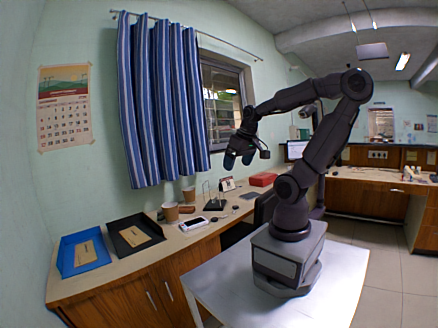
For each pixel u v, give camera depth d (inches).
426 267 24.32
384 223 59.42
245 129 19.44
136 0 33.71
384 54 42.54
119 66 31.14
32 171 23.88
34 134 23.61
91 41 28.94
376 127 280.88
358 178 51.35
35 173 24.44
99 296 17.86
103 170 36.46
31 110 22.21
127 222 37.12
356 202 71.68
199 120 48.49
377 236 53.75
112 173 38.12
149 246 28.24
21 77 16.33
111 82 35.27
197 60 50.29
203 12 52.03
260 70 80.54
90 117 32.96
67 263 20.67
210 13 54.49
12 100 14.21
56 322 11.42
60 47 23.64
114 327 18.56
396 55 75.65
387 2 29.89
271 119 89.18
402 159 47.33
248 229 53.27
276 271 15.63
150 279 24.20
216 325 34.62
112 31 32.04
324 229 17.00
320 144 13.03
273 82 90.43
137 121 40.37
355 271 15.55
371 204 65.31
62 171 29.27
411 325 12.08
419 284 21.16
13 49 10.11
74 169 31.35
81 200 32.71
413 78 98.13
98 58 31.51
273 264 15.82
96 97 33.27
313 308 12.76
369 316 23.30
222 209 42.07
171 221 37.07
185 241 29.87
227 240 47.66
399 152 50.99
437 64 41.27
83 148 32.60
